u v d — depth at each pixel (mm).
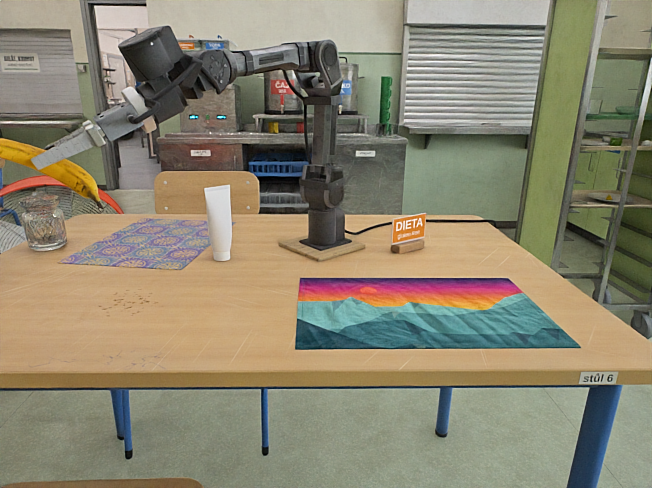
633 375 592
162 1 3278
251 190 1591
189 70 646
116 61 12166
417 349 631
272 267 926
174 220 1259
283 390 1744
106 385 581
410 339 655
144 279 861
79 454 1427
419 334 669
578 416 1615
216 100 3148
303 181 1001
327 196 968
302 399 1693
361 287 831
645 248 2111
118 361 597
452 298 789
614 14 3403
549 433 1533
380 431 1535
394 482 1333
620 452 1453
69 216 2000
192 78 670
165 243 1065
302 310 740
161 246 1044
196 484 770
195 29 3343
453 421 1585
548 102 2069
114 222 1239
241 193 1590
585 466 697
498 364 597
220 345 637
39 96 5106
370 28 3379
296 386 588
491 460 1417
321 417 1600
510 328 689
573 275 2431
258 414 1612
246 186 1589
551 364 598
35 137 5083
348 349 630
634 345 646
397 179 3132
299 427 1551
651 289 2074
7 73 5020
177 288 823
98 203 606
